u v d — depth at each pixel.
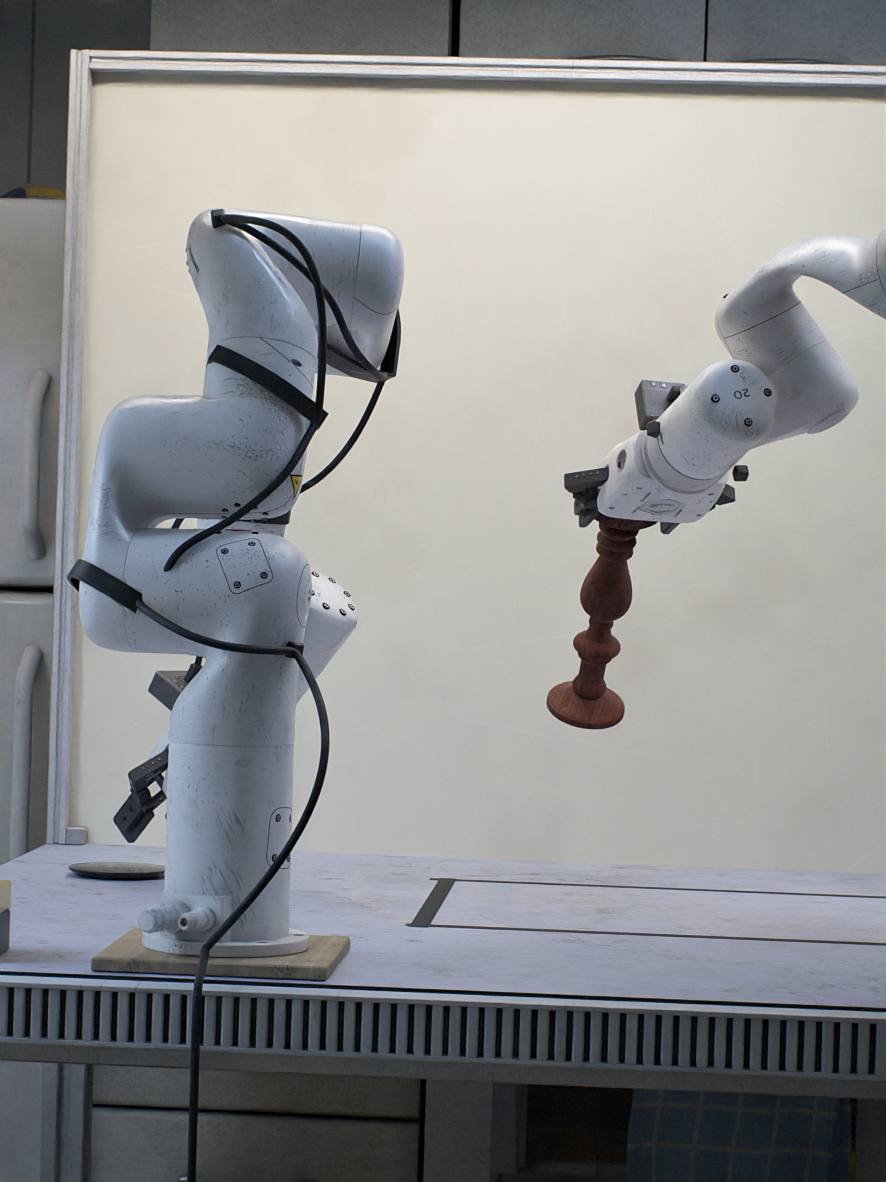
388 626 3.000
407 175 2.994
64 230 3.239
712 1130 3.153
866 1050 2.037
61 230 3.240
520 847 2.993
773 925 2.518
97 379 3.018
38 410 3.195
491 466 2.991
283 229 2.187
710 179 2.973
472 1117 3.251
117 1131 3.324
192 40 3.557
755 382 2.420
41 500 3.244
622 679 2.984
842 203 2.964
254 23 3.551
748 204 2.970
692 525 2.978
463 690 2.996
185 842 2.159
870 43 3.495
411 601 2.998
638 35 3.516
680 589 2.979
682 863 2.982
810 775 2.972
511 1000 2.064
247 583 2.144
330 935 2.360
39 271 3.242
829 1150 3.144
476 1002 2.054
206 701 2.150
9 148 3.901
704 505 2.592
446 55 3.534
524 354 2.988
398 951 2.278
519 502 2.990
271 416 2.195
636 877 2.867
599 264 2.981
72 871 2.717
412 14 3.536
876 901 2.726
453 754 2.997
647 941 2.386
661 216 2.976
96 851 2.951
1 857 3.252
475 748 2.995
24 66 3.899
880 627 2.966
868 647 2.967
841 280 2.358
